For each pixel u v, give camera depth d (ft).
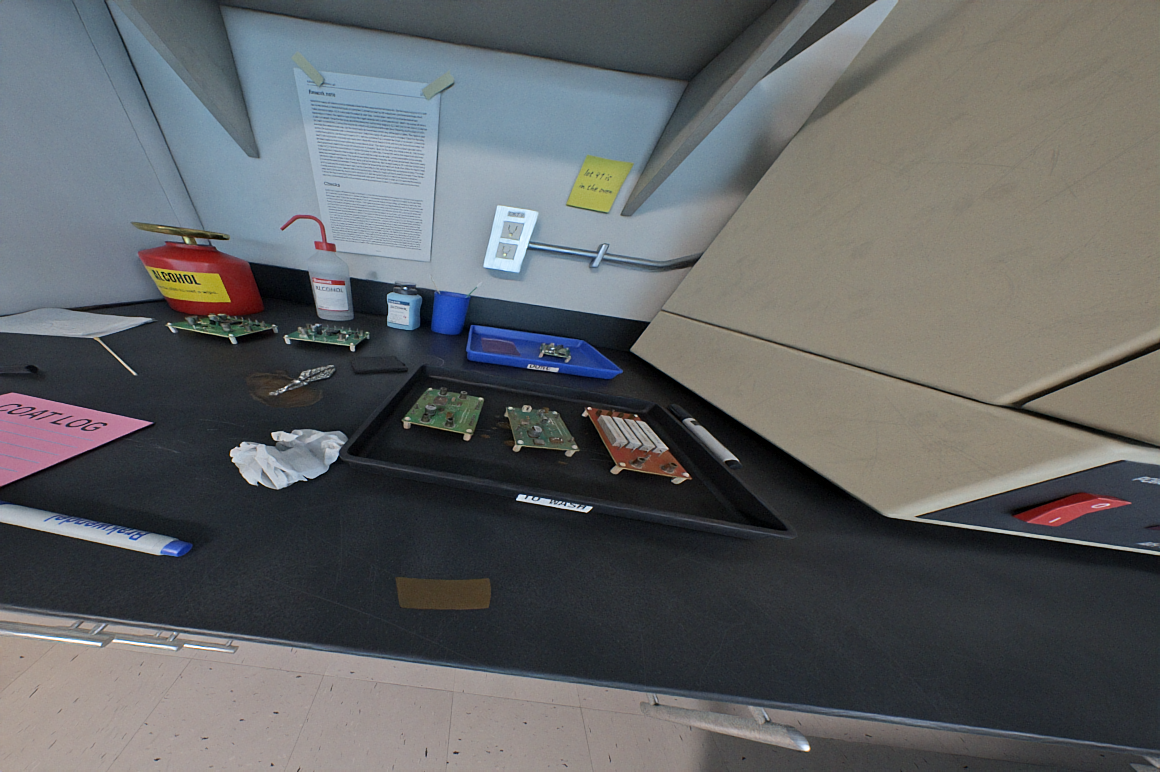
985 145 0.630
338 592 0.402
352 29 1.155
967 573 0.595
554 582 0.457
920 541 0.663
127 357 0.940
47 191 1.134
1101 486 0.486
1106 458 0.445
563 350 1.643
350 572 0.428
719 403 1.106
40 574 0.373
